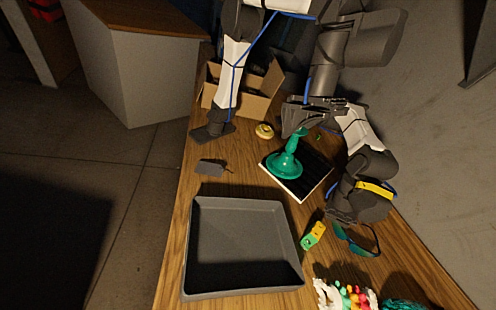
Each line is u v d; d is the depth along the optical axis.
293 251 0.491
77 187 1.322
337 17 0.333
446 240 0.564
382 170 0.463
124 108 1.627
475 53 0.517
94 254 1.119
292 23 1.664
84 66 1.810
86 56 1.682
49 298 0.990
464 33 0.610
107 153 1.545
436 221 0.583
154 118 1.873
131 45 1.366
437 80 0.634
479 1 0.603
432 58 0.659
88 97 1.888
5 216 1.148
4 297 0.971
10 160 1.339
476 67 0.543
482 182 0.524
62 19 1.870
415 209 0.625
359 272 0.565
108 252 1.138
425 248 0.593
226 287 0.435
